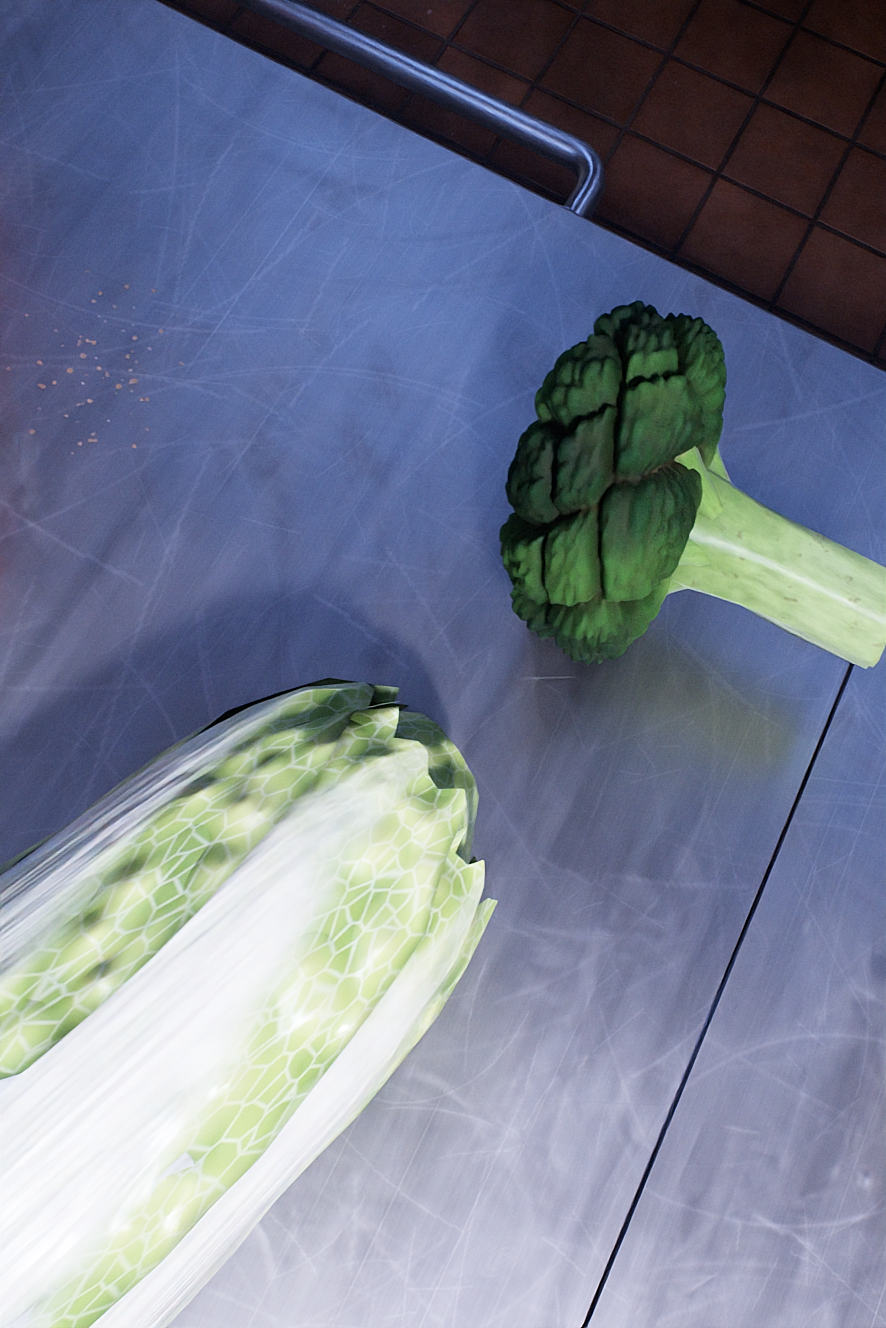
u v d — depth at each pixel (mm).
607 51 1947
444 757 446
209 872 384
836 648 491
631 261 631
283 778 403
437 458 585
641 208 1829
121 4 691
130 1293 365
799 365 609
